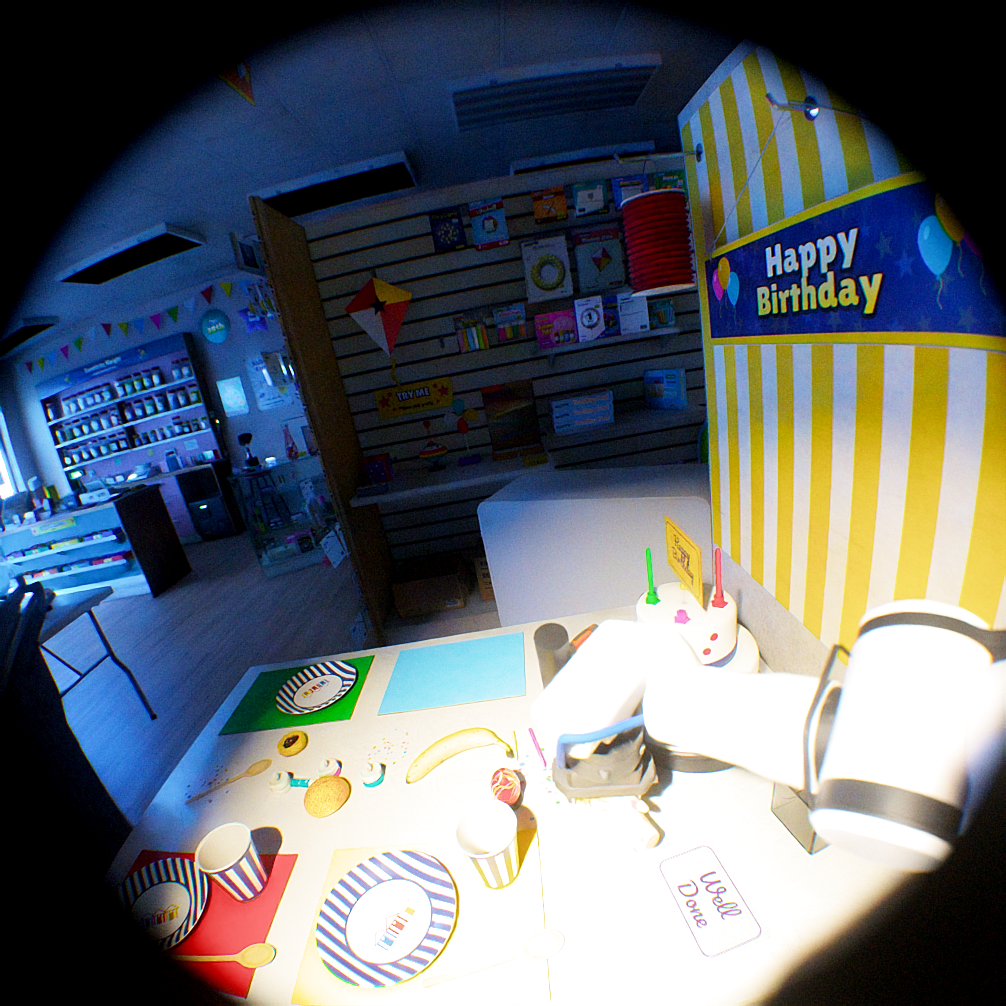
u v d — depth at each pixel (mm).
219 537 5522
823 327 526
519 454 2469
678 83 2695
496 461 2467
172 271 4450
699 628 638
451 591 2479
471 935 508
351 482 2417
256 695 1047
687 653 376
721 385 911
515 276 2361
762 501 832
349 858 629
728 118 646
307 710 943
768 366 725
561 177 2201
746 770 656
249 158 2699
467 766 767
